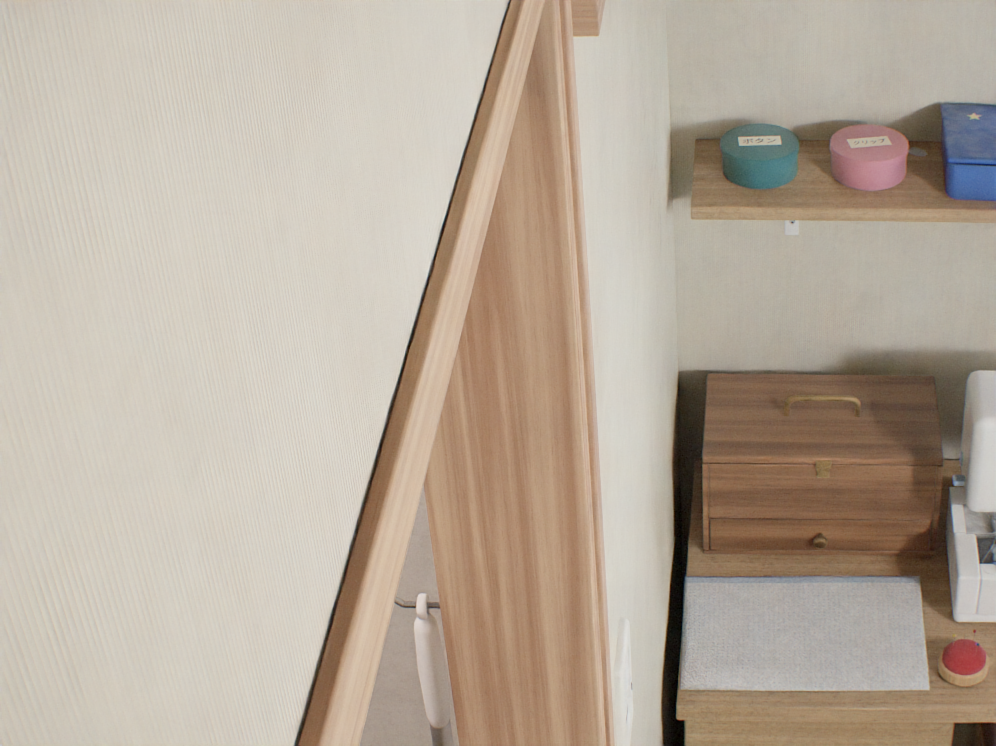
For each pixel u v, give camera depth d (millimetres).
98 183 327
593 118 1257
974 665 2099
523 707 1325
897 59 2143
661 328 2068
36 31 295
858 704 2108
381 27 568
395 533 560
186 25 375
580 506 1204
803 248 2319
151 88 355
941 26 2108
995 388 2104
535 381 1148
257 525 436
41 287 302
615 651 1490
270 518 448
